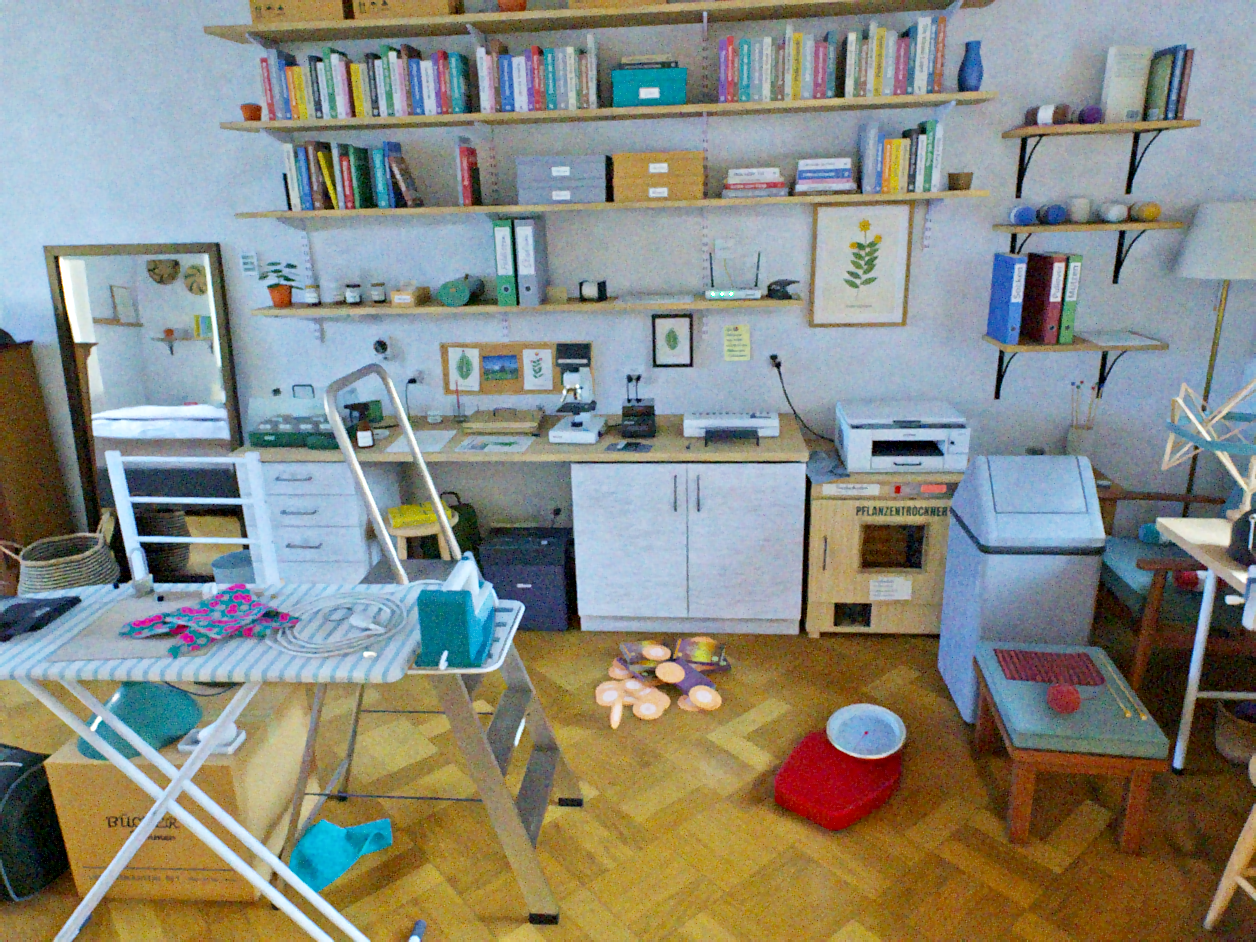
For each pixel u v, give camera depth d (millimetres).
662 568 3331
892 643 3328
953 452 3139
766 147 3377
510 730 2186
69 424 4012
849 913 2105
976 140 3302
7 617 1676
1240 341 3434
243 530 3920
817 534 3232
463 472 3904
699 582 3334
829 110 3259
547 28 3262
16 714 3053
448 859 2314
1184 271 3155
